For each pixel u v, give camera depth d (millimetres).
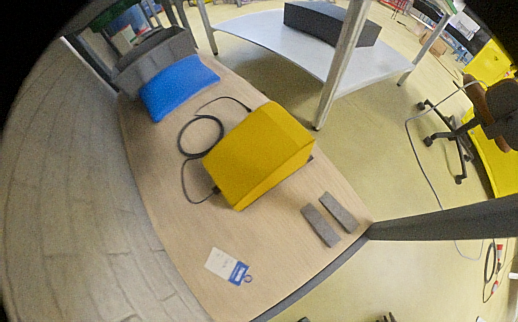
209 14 916
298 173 411
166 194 406
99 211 234
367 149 634
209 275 380
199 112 440
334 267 401
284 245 389
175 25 346
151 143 429
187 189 407
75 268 123
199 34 809
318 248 388
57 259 93
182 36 345
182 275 380
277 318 552
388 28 926
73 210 158
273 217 397
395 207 602
